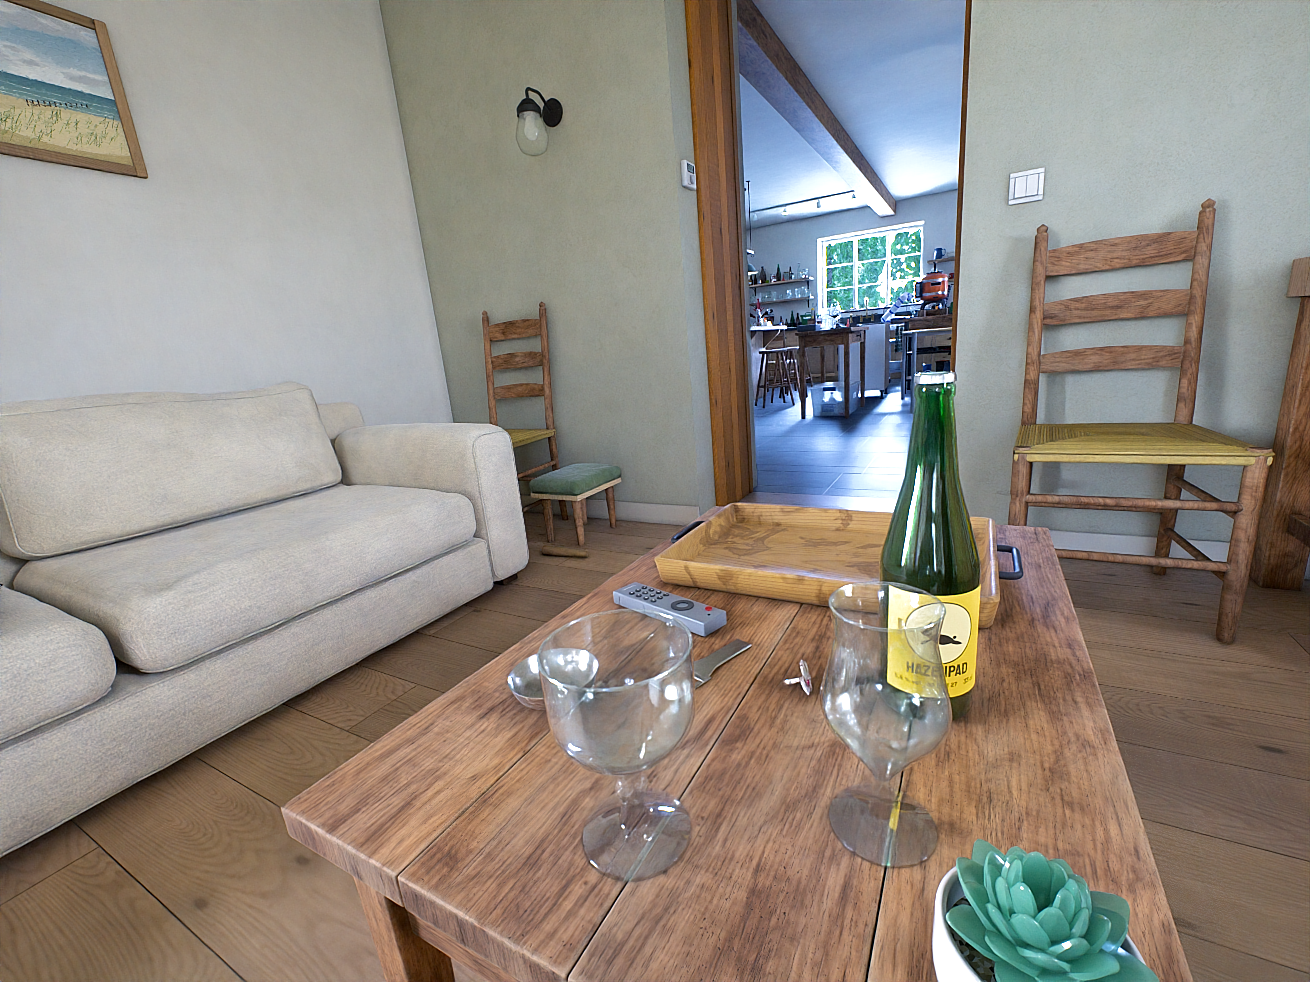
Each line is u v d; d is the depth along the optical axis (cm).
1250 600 144.9
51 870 94.1
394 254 266.9
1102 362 158.7
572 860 39.0
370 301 257.5
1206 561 126.4
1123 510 162.3
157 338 191.6
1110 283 157.8
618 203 223.3
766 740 49.0
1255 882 75.1
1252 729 101.7
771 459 366.3
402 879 38.7
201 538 143.2
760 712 52.7
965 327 177.3
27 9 161.4
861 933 32.6
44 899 88.7
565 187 232.8
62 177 170.1
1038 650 58.6
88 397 155.0
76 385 174.9
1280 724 102.3
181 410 164.5
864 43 381.1
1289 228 139.0
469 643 158.6
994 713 49.8
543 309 249.1
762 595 75.6
